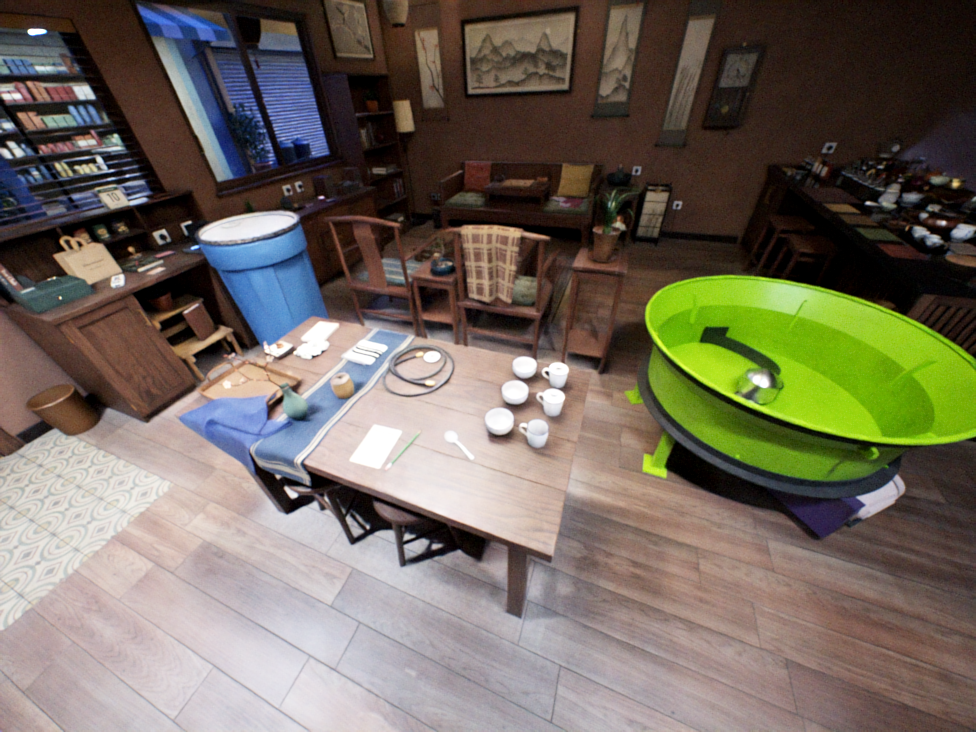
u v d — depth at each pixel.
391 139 4.486
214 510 1.768
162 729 1.159
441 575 1.487
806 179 3.136
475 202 4.343
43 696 1.237
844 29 2.991
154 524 1.724
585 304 3.219
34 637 1.377
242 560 1.573
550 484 0.989
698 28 3.285
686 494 1.724
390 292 2.696
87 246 2.059
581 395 1.262
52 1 1.943
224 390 1.361
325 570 1.523
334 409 1.260
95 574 1.552
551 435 1.126
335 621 1.374
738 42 3.253
